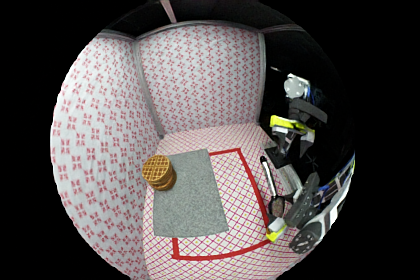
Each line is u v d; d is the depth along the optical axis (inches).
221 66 21.44
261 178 19.08
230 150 26.88
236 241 10.03
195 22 9.41
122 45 6.95
